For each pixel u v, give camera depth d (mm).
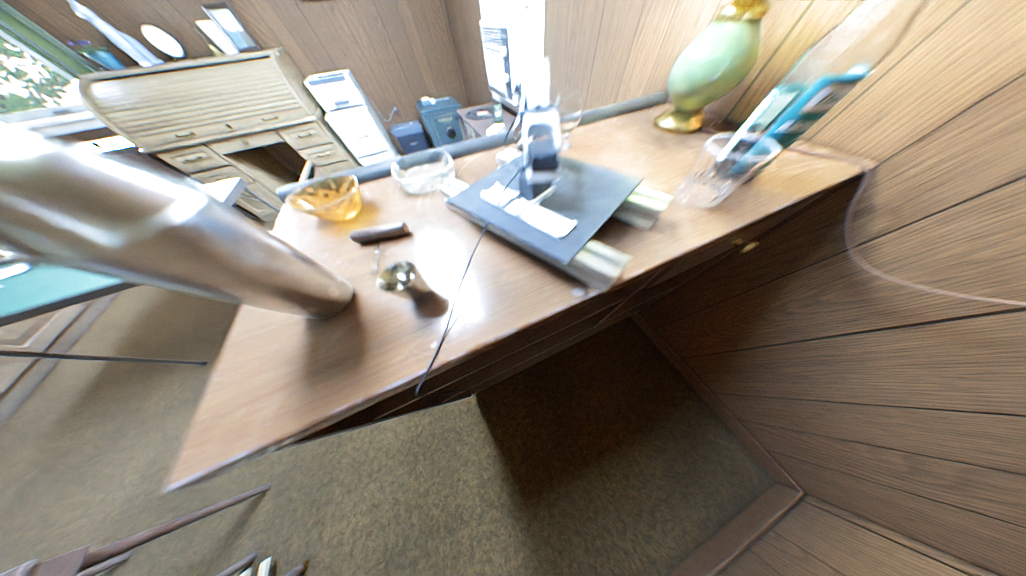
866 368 456
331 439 955
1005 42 246
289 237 336
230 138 1522
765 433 745
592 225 239
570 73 859
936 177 311
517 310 229
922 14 276
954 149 293
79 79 1249
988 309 317
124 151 1412
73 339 1365
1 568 784
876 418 475
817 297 479
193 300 1513
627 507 768
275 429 177
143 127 1351
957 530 436
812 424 598
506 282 253
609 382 1015
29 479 943
